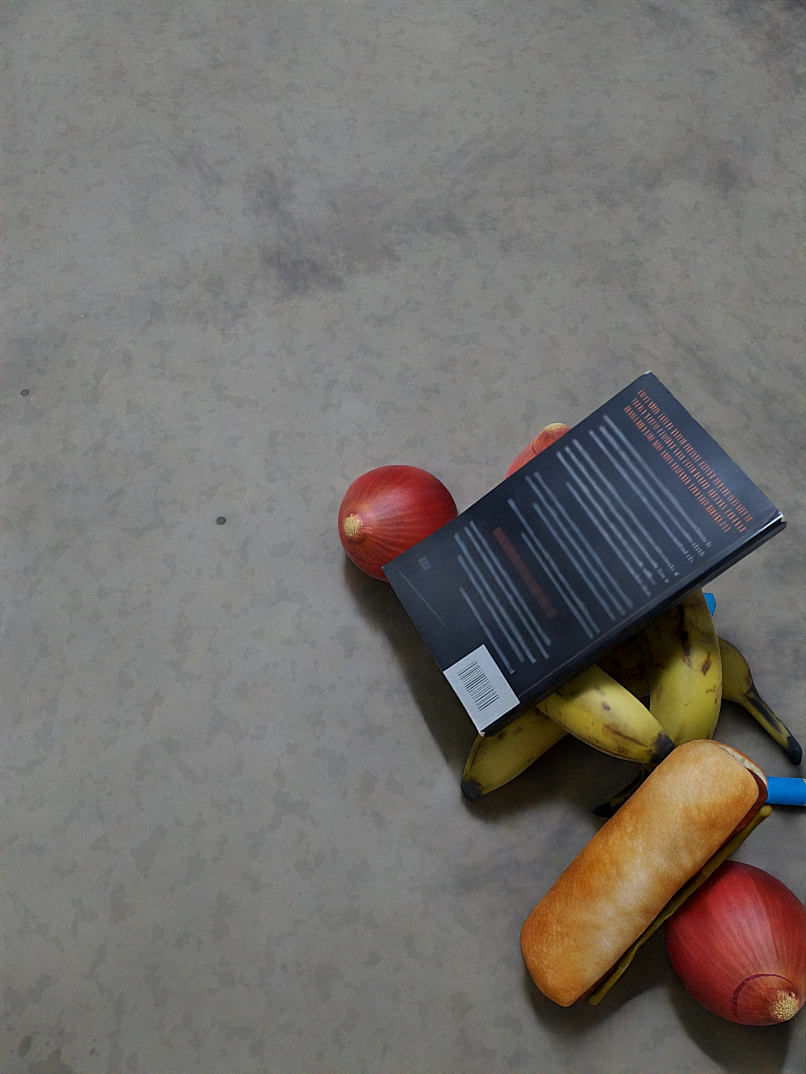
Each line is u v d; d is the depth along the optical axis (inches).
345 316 27.27
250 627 23.09
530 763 20.80
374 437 25.46
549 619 18.91
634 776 21.43
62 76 31.86
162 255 28.35
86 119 30.94
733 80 31.49
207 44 32.51
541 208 29.05
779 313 27.18
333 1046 19.11
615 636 18.20
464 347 26.75
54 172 29.90
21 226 28.91
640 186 29.41
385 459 25.16
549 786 21.35
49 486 24.88
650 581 18.25
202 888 20.45
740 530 17.82
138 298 27.63
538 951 18.11
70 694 22.39
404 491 21.47
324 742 21.83
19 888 20.49
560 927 17.91
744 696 21.52
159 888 20.46
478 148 30.20
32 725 22.07
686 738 19.08
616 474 19.34
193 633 23.04
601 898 17.55
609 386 26.12
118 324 27.22
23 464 25.19
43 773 21.57
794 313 27.18
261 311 27.38
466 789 20.60
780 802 20.77
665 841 17.16
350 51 32.28
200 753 21.74
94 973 19.74
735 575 23.59
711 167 29.74
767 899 17.68
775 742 21.74
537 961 18.09
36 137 30.59
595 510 19.27
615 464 19.43
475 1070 18.90
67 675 22.60
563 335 26.91
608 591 18.56
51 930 20.11
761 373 26.27
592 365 26.44
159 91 31.49
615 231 28.61
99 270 28.11
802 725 21.91
